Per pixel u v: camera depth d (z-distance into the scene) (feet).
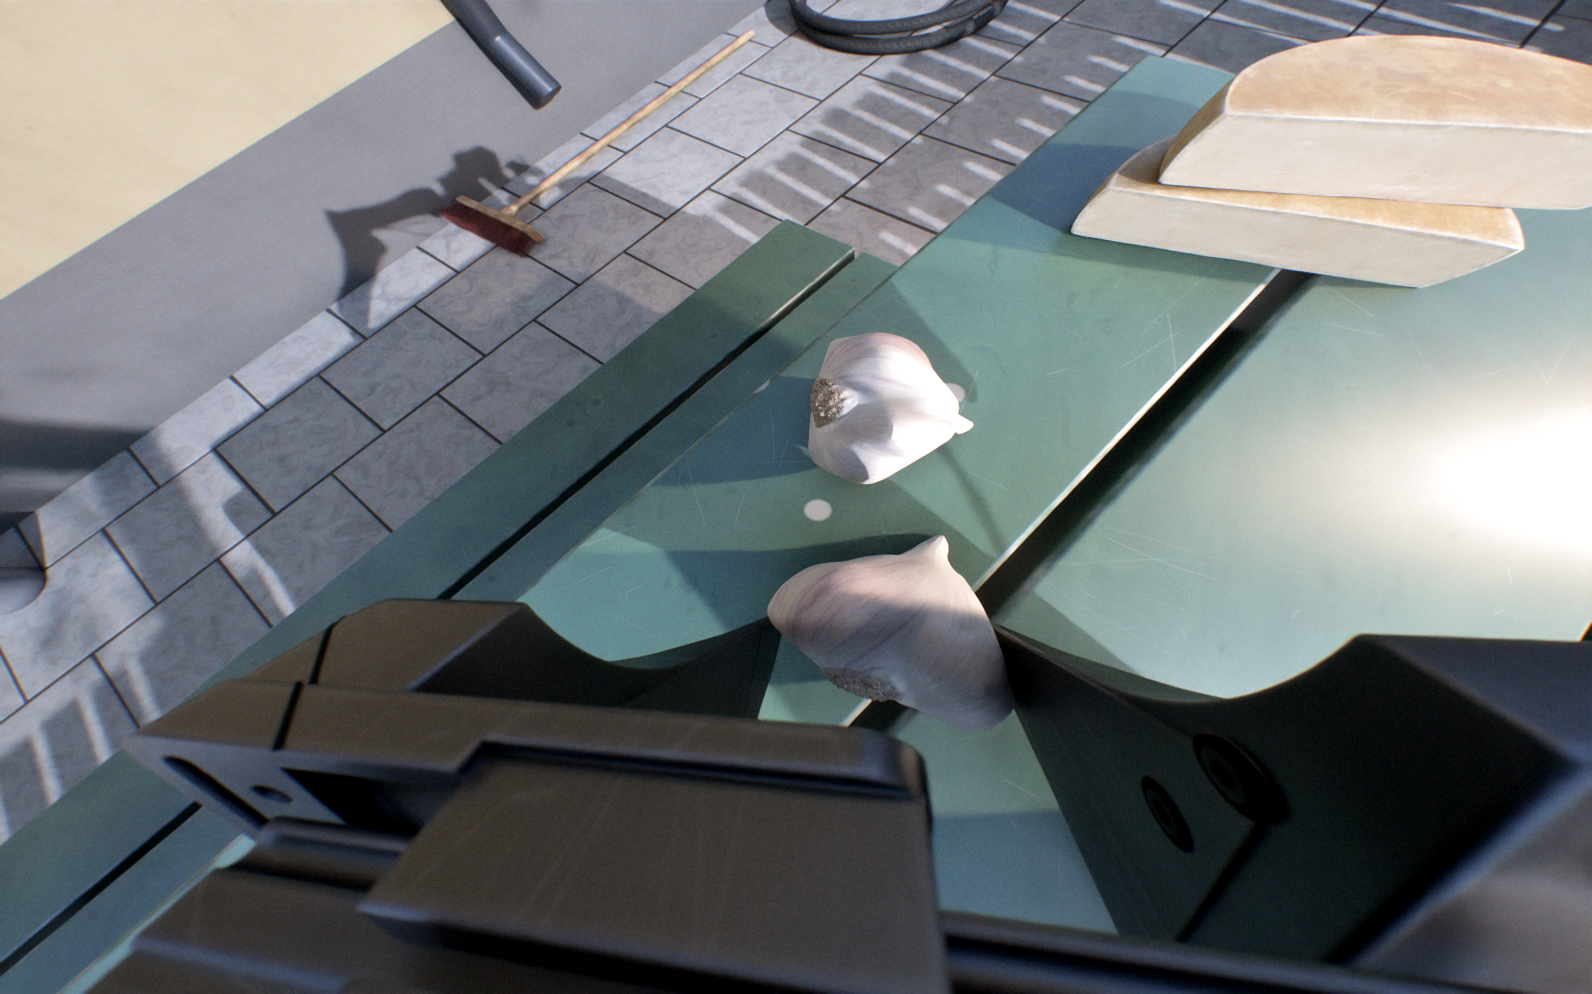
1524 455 0.462
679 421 1.614
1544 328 0.503
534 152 4.159
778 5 4.649
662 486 0.563
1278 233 0.517
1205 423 0.511
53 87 2.300
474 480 1.630
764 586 0.507
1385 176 0.457
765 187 3.796
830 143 3.884
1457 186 0.455
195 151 2.773
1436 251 0.482
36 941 1.332
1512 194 0.454
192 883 0.473
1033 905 0.390
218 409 3.668
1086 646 0.450
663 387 1.670
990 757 0.429
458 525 1.577
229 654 2.942
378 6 2.857
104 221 2.727
